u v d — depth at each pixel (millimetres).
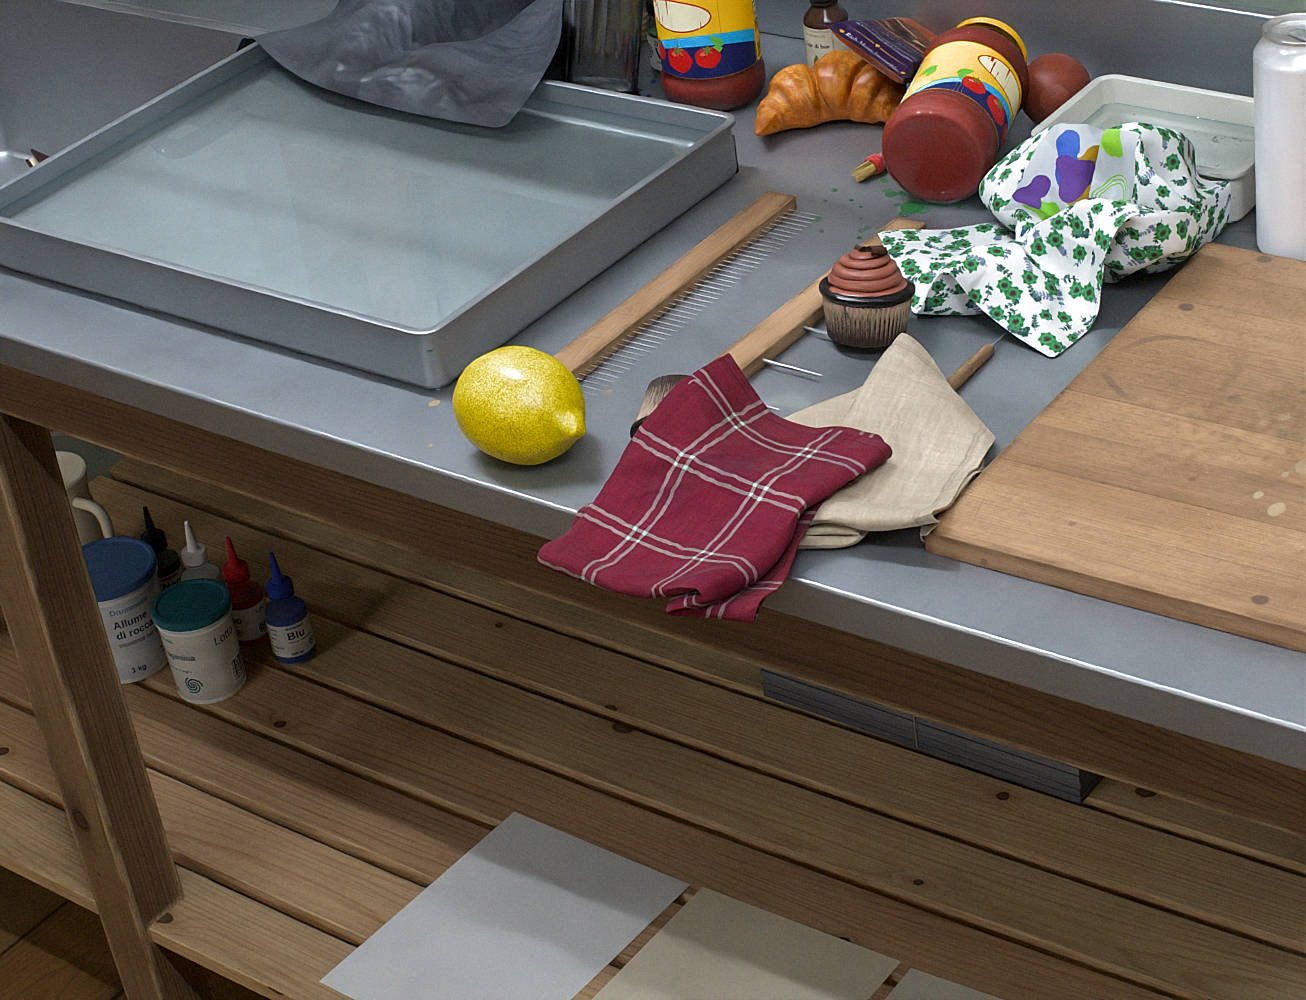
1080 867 2287
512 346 1705
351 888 2362
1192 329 1738
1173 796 1513
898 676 1600
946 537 1556
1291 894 2224
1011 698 1552
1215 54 2042
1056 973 2172
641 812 2419
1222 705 1412
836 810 2393
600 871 2350
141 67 2558
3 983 2607
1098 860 2292
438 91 2146
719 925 2270
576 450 1717
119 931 2354
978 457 1632
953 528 1562
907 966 2200
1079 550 1527
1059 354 1760
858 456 1614
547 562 1586
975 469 1621
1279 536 1517
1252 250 1860
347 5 2342
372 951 2283
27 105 2702
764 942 2245
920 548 1576
